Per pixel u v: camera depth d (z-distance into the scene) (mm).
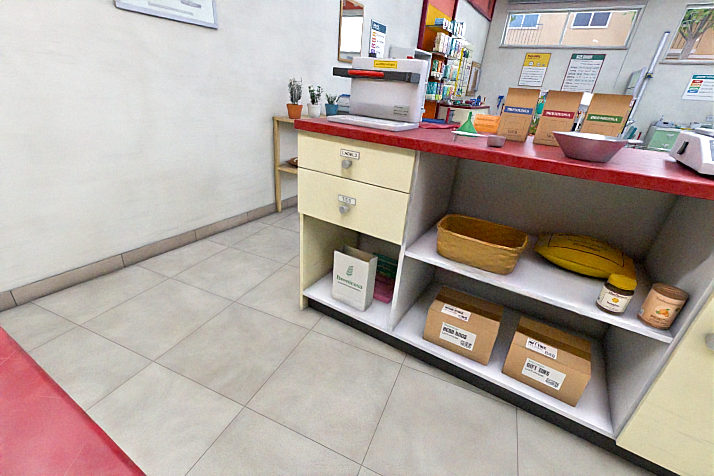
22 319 1473
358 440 1091
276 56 2400
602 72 6108
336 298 1575
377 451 1063
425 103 4996
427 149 1024
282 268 2025
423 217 1321
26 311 1519
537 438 1151
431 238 1357
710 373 860
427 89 4501
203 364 1320
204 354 1367
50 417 166
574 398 1126
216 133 2163
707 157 791
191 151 2052
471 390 1310
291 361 1368
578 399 1120
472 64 6484
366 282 1443
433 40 4588
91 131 1599
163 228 2041
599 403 1163
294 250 2248
